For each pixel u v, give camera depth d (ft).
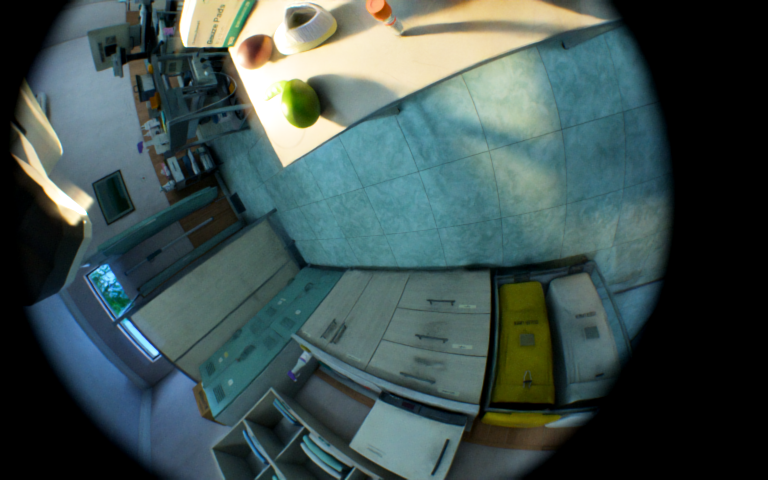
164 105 2.370
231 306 4.621
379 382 1.833
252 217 8.636
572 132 1.254
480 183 2.530
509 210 2.362
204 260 4.430
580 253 1.565
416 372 1.790
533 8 0.188
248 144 5.857
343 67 0.673
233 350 3.573
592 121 0.955
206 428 1.876
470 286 2.670
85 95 2.985
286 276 6.380
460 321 2.188
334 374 3.352
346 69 0.672
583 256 1.504
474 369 1.384
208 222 8.036
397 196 3.601
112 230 4.292
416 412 1.315
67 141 2.519
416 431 1.049
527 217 2.180
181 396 2.905
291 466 1.032
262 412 2.176
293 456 1.238
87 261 2.322
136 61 5.058
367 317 3.281
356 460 0.984
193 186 7.748
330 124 0.852
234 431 1.554
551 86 1.229
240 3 0.635
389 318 3.013
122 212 4.795
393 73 0.584
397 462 0.713
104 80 3.733
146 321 2.613
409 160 3.121
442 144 2.654
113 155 4.610
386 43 0.534
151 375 3.356
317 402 2.725
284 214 6.507
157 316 2.904
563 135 1.374
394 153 3.225
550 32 0.196
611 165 0.881
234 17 0.710
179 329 3.226
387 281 4.040
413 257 4.062
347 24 0.560
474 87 1.959
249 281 5.315
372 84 0.650
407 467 0.610
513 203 2.278
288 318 4.315
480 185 2.543
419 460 0.652
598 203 1.184
